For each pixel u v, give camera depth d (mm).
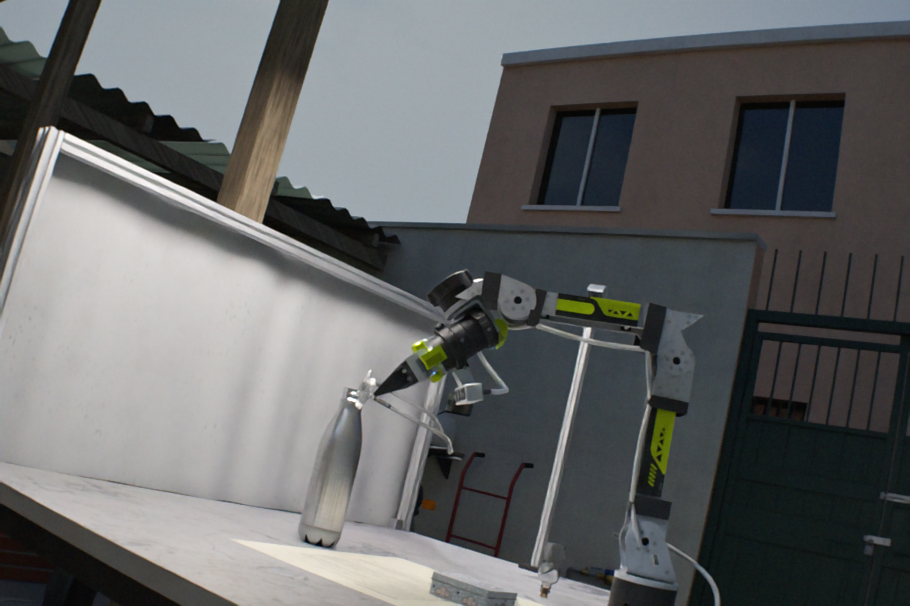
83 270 1603
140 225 1701
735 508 4549
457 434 5717
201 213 1766
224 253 1868
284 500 2067
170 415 1788
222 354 1877
